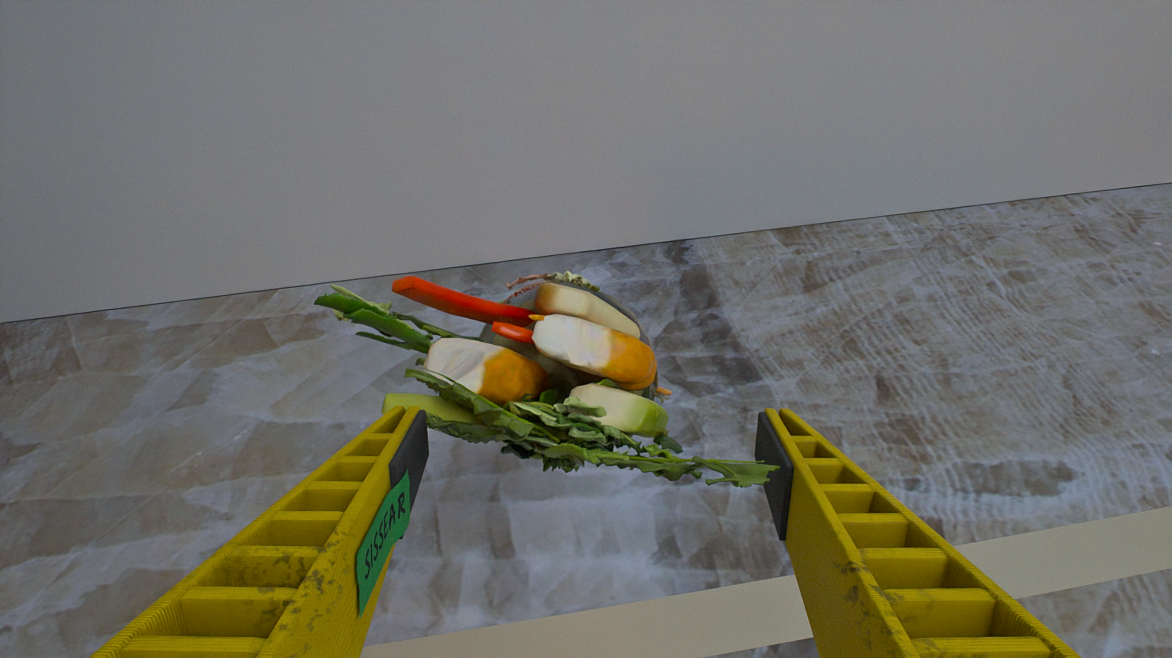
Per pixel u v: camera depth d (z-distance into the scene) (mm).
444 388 105
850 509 104
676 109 472
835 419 440
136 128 426
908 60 473
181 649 71
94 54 394
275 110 432
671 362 471
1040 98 509
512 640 357
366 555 98
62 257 476
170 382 467
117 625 364
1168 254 530
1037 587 369
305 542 95
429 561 385
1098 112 525
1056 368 462
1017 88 501
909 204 558
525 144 473
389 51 419
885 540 96
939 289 510
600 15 423
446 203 494
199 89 416
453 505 406
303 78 421
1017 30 470
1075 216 559
